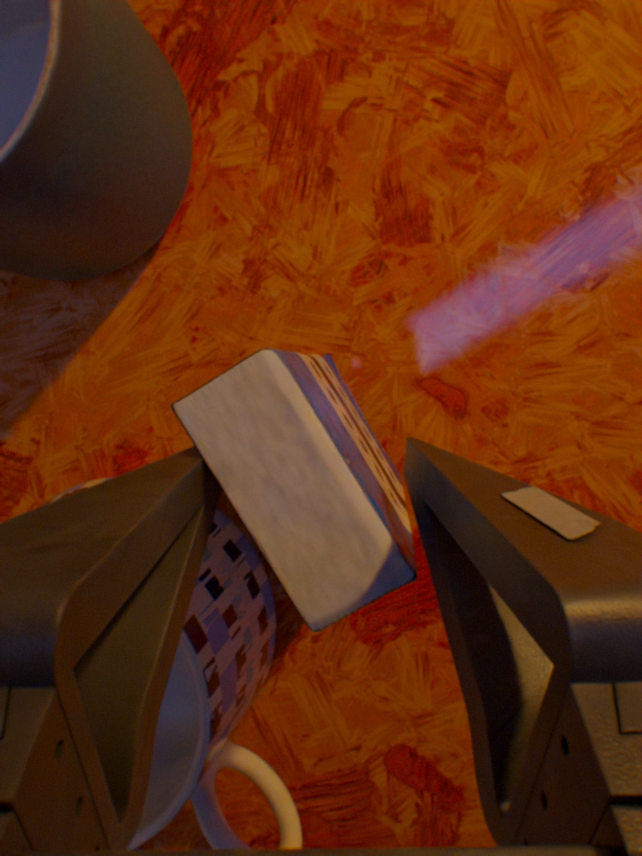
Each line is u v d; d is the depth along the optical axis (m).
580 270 0.220
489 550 0.094
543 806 0.079
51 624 0.069
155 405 0.236
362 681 0.240
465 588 0.116
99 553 0.082
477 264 0.223
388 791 0.243
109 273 0.233
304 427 0.123
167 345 0.234
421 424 0.229
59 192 0.156
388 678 0.239
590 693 0.070
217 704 0.177
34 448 0.242
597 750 0.065
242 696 0.198
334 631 0.239
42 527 0.089
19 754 0.063
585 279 0.220
